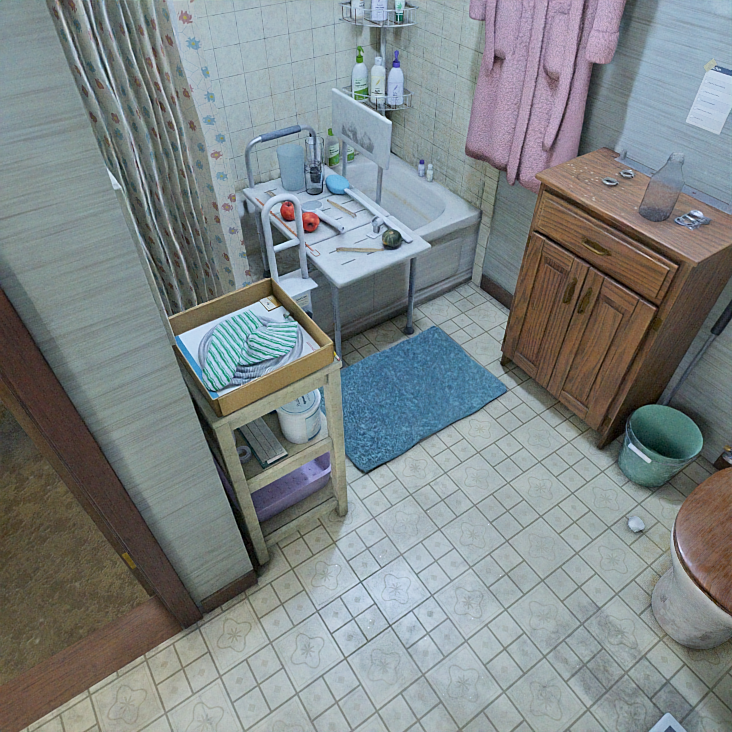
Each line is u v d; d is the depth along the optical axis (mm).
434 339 2380
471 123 2064
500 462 1962
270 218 2195
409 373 2240
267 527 1698
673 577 1474
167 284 1717
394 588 1657
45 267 752
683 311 1572
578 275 1694
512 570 1693
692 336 1781
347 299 2270
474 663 1515
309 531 1784
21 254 725
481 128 2035
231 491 1654
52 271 761
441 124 2397
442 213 2397
